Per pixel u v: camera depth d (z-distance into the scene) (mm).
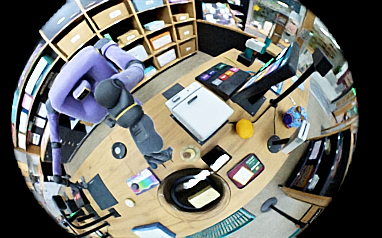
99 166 427
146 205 335
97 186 376
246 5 1033
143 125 190
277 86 439
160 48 1379
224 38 1140
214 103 337
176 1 700
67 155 1202
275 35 895
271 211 678
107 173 409
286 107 423
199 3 814
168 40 1337
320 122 1001
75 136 1222
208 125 313
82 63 268
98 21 434
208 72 516
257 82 191
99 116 556
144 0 482
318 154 541
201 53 1950
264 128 407
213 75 506
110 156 444
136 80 267
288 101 433
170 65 1750
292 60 100
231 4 1165
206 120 320
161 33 1181
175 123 470
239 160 376
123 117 169
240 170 355
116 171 412
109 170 415
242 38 931
